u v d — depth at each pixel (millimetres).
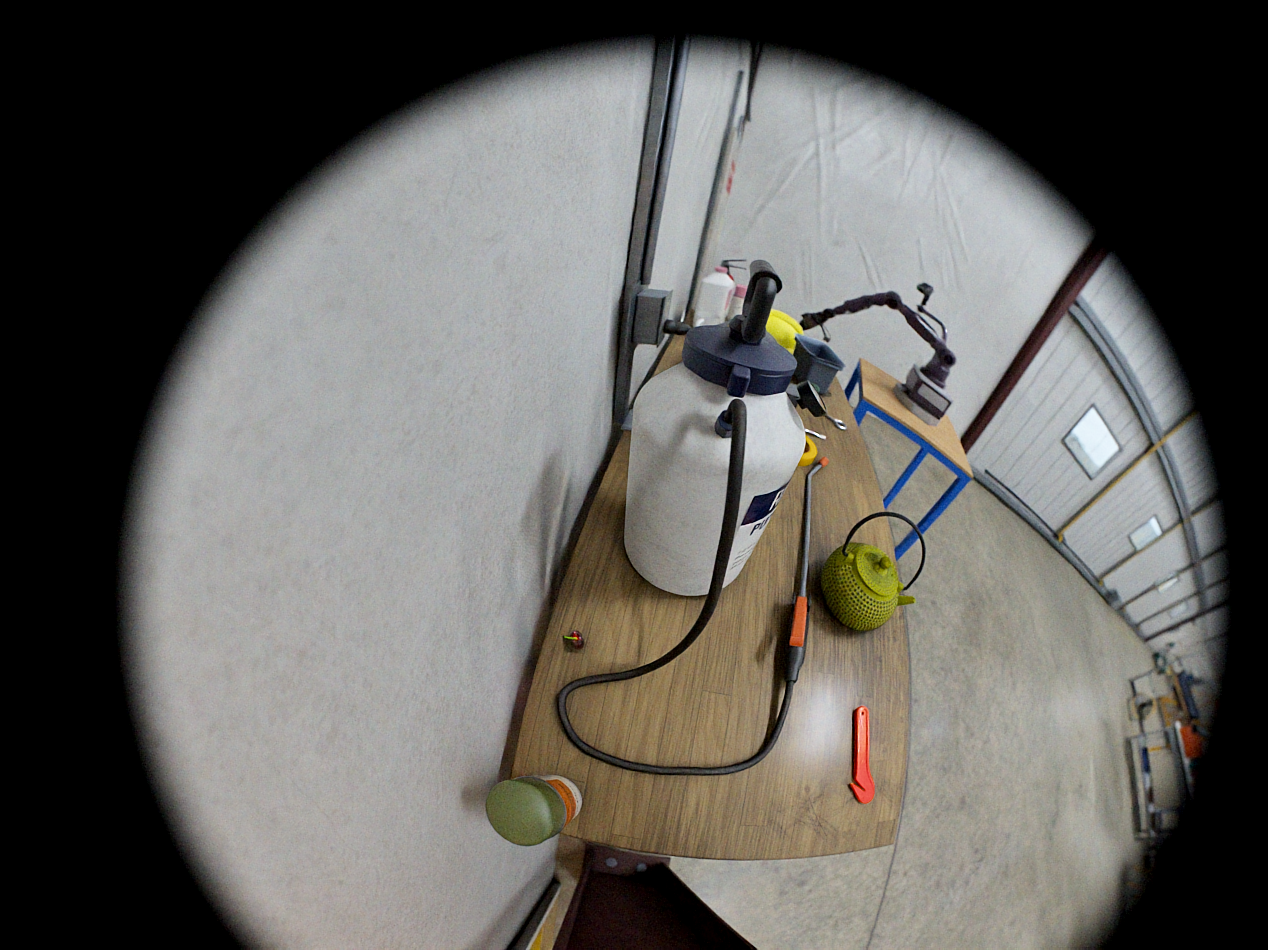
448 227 83
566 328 323
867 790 438
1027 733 1477
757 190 1116
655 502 400
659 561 486
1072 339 878
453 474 233
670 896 852
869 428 2628
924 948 778
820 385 922
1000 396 1772
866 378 1079
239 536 53
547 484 459
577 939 449
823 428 847
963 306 1329
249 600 62
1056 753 1402
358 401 103
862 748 471
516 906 506
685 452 320
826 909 986
